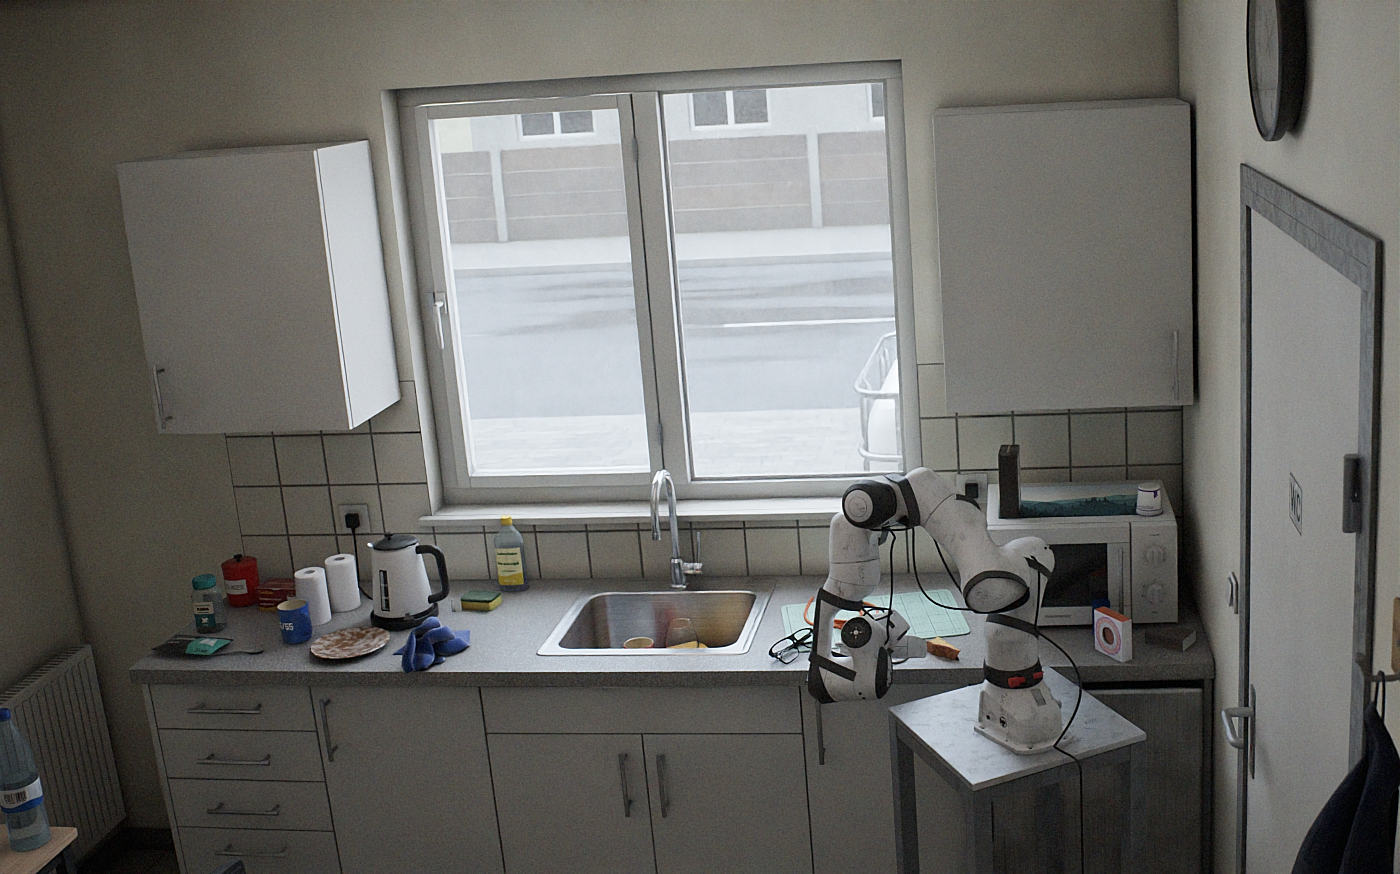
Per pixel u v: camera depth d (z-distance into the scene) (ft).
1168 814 11.155
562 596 12.941
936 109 12.181
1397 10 5.214
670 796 11.650
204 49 12.630
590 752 11.629
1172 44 11.896
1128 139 11.022
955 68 12.095
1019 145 11.105
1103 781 11.142
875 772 11.439
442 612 12.694
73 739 13.340
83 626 13.995
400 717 11.721
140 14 12.614
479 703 11.625
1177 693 10.933
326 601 12.573
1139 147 11.028
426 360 13.394
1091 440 12.665
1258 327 8.505
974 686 10.583
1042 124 11.056
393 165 12.799
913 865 10.500
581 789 11.710
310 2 12.456
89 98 12.823
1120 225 11.167
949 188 11.223
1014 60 12.038
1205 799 11.242
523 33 12.352
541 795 11.756
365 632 12.199
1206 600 11.304
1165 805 11.140
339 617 12.680
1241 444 9.109
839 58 12.162
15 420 13.138
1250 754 9.157
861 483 10.015
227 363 12.074
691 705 11.456
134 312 13.225
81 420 13.513
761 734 11.458
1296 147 7.185
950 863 11.556
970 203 11.233
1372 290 5.638
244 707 11.841
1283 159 7.540
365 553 13.524
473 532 13.381
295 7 12.477
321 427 12.119
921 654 10.812
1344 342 6.283
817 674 10.285
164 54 12.673
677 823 11.698
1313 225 6.707
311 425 12.124
